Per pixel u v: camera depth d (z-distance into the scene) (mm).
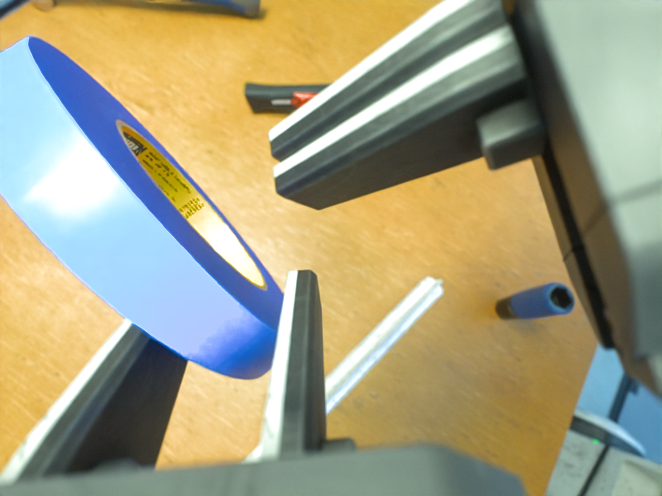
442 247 380
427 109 59
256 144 406
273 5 483
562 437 324
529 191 413
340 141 71
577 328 361
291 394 59
